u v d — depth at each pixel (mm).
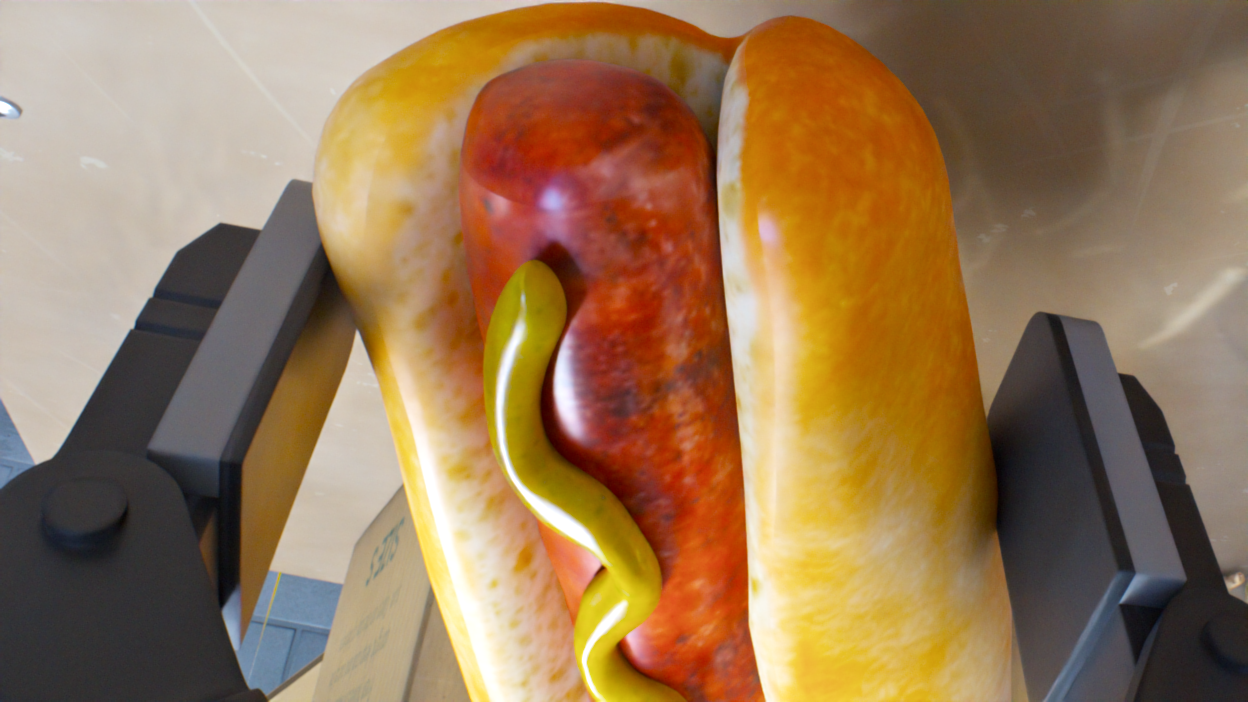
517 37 110
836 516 109
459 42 107
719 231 107
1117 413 126
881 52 183
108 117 213
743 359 102
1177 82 186
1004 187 215
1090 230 227
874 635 120
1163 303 251
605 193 96
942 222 114
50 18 188
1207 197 214
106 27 189
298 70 197
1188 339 266
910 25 177
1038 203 219
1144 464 121
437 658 275
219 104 207
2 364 329
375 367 110
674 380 107
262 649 2421
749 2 175
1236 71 182
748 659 129
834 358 101
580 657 117
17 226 253
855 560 113
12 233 256
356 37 188
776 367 100
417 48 106
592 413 105
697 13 178
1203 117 193
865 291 101
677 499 113
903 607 121
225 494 89
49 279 276
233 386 93
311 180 227
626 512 109
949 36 179
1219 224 222
